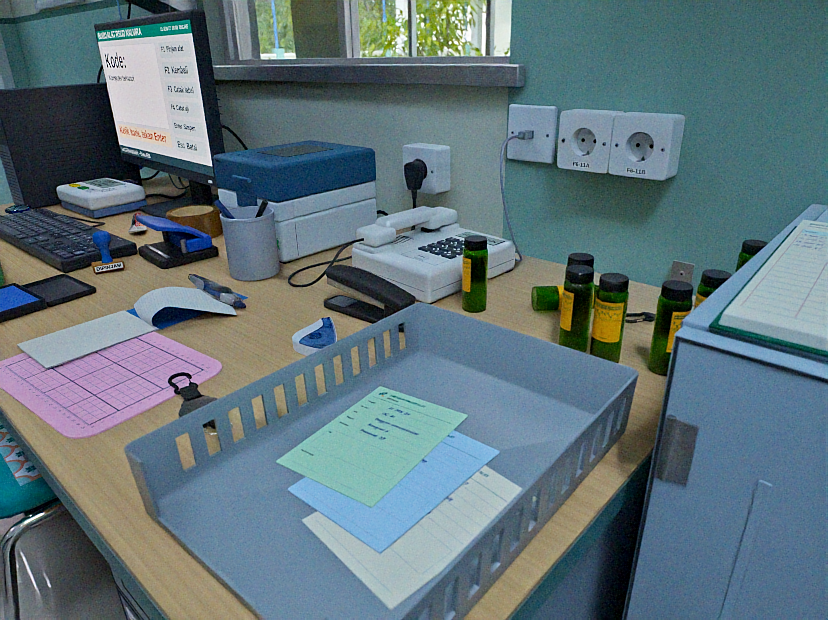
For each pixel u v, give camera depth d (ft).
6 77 7.789
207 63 3.363
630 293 2.757
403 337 2.390
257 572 1.306
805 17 2.142
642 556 1.561
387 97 3.665
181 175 3.968
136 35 3.815
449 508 1.472
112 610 4.072
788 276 1.473
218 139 3.537
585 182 2.948
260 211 2.904
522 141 3.085
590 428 1.469
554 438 1.731
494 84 3.048
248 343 2.371
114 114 4.513
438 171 3.434
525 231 3.285
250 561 1.335
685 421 1.354
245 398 1.659
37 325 2.575
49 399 1.998
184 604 1.247
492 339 2.003
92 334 2.439
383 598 1.233
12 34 7.720
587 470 1.562
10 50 7.751
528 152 3.081
